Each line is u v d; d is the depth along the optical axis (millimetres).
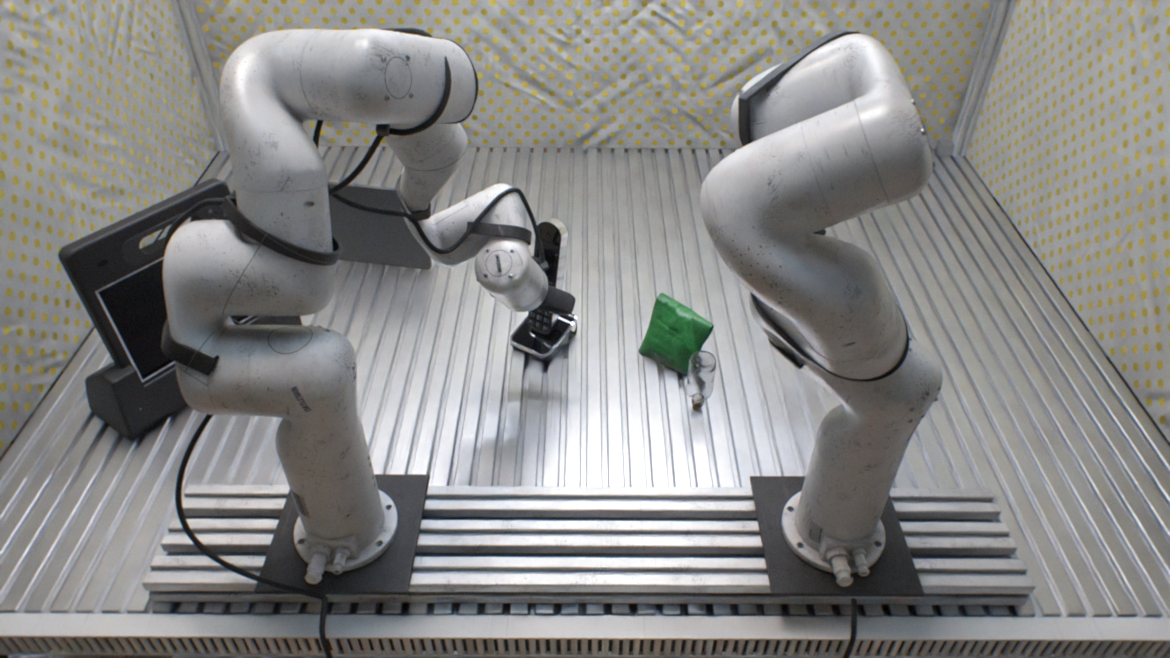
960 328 1439
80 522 1099
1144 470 1192
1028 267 1566
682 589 992
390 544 1021
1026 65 1627
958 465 1186
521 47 1755
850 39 691
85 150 1382
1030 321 1443
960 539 1040
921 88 1814
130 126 1518
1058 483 1162
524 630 989
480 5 1698
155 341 1189
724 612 1005
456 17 1714
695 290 1496
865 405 836
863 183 608
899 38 1742
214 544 1027
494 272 1076
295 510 1059
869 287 670
